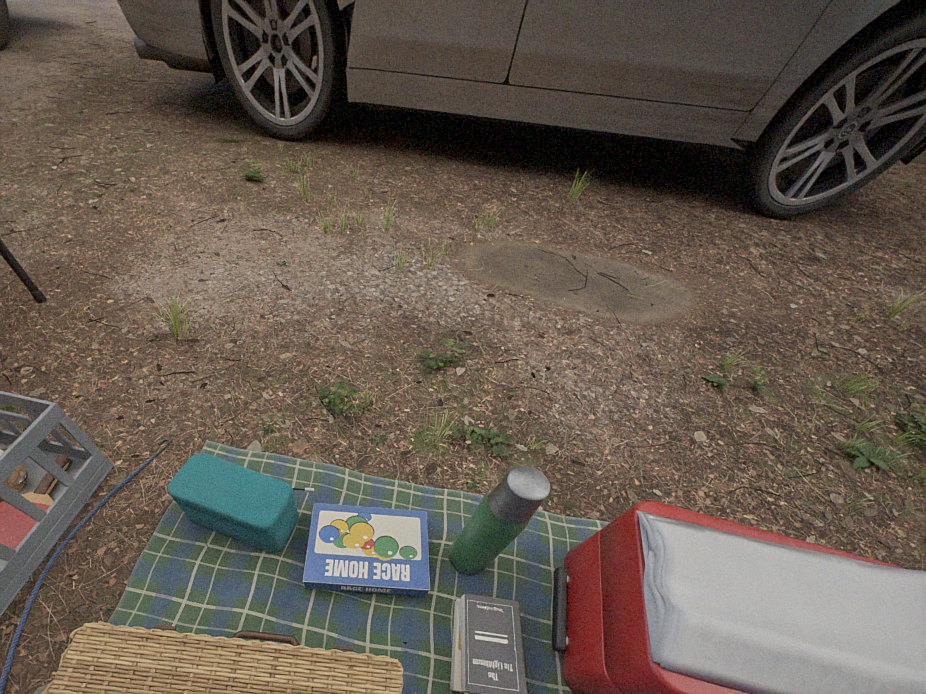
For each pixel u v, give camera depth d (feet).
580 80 5.283
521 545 2.616
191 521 2.529
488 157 6.748
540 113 5.689
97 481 2.611
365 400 3.239
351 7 5.246
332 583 2.203
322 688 1.442
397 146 6.723
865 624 1.596
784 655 1.477
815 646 1.472
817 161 5.564
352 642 2.197
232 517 2.132
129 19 5.923
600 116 5.595
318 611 2.277
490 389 3.454
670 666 1.527
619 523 2.049
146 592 2.258
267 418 3.080
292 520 2.441
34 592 2.206
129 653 1.462
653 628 1.609
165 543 2.430
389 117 7.593
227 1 5.234
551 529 2.695
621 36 4.862
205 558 2.404
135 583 2.281
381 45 5.317
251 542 2.398
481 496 2.803
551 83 5.365
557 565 2.554
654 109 5.418
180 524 2.509
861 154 5.401
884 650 1.523
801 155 5.517
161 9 5.516
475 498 2.789
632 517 1.950
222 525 2.317
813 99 5.008
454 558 2.413
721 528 1.928
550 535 2.671
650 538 1.740
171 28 5.684
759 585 1.646
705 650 1.513
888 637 1.573
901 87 4.990
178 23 5.600
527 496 1.643
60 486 2.585
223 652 1.481
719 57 4.867
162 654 1.472
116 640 1.483
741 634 1.498
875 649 1.520
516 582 2.468
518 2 4.776
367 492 2.751
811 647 1.466
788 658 1.476
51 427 2.182
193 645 1.489
